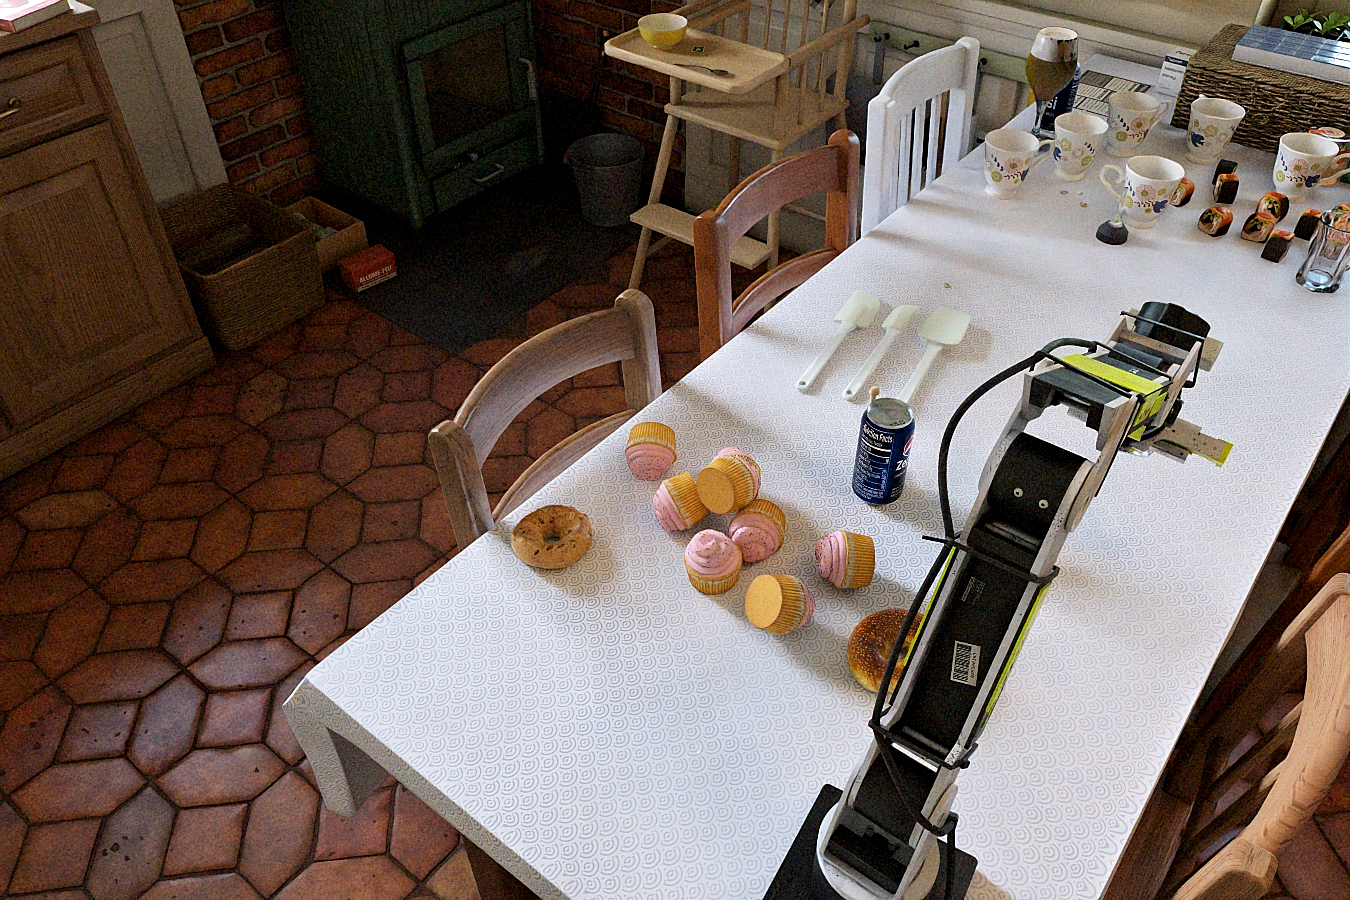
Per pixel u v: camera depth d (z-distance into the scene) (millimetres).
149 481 2369
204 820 1751
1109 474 1259
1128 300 1540
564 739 985
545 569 1145
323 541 2230
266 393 2609
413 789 983
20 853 1711
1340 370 1412
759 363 1423
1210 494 1233
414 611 1101
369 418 2535
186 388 2622
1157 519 1202
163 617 2075
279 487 2354
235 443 2467
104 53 2605
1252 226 1653
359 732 1004
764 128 2430
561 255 3097
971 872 873
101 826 1746
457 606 1106
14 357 2266
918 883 796
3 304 2200
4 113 2012
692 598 1114
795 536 1182
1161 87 2087
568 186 3364
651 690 1027
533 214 3280
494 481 2369
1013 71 2396
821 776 956
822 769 962
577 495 1230
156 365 2557
